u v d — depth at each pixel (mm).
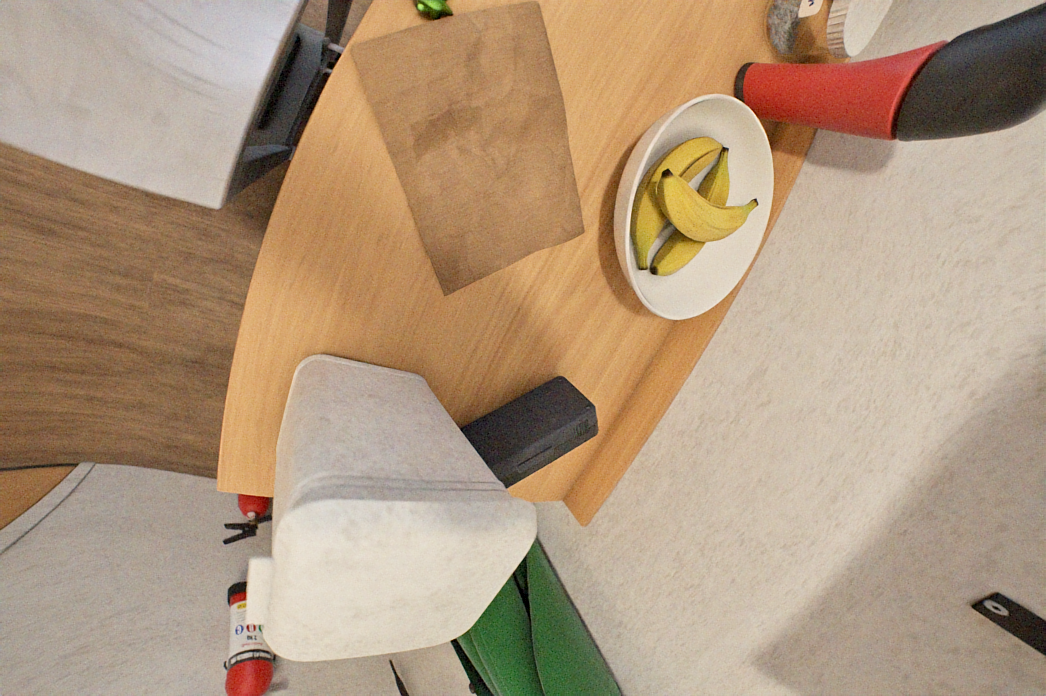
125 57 144
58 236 683
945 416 278
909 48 348
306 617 177
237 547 1027
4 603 671
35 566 716
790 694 313
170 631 712
